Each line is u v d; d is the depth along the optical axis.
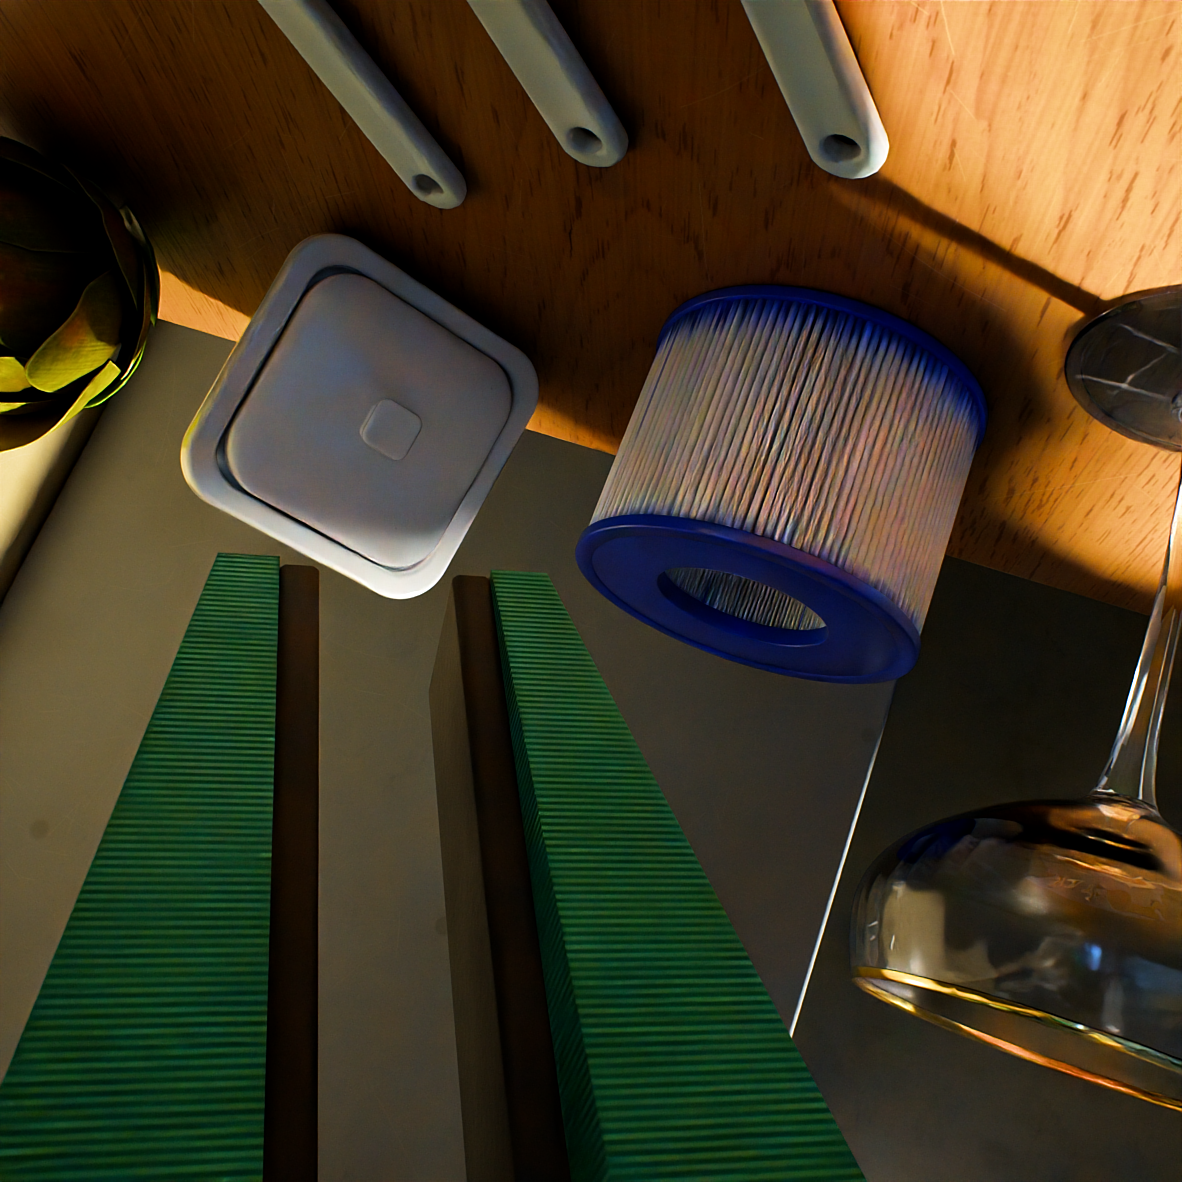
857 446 0.337
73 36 0.368
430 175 0.354
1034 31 0.245
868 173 0.289
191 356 0.700
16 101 0.416
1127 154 0.265
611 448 0.499
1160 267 0.293
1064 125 0.264
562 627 0.063
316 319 0.399
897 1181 1.351
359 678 0.627
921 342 0.348
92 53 0.373
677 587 0.395
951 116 0.273
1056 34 0.244
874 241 0.322
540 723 0.056
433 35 0.310
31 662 0.646
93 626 0.650
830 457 0.337
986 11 0.245
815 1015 1.414
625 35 0.286
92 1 0.349
